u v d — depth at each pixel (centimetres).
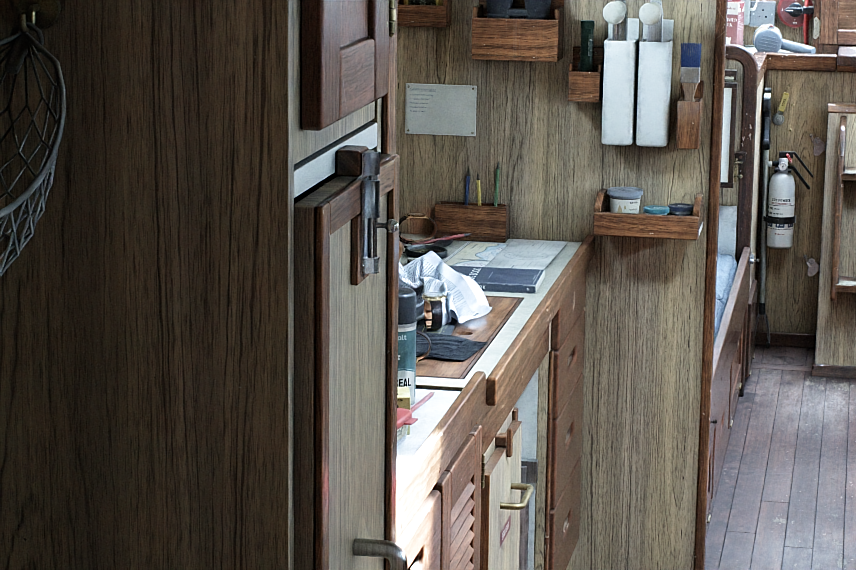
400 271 376.8
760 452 592.8
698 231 433.6
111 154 153.5
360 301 169.3
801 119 700.4
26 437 159.2
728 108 629.8
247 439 155.7
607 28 441.0
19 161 155.0
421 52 449.6
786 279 711.7
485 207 447.9
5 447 159.7
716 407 503.5
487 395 332.0
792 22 725.1
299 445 157.1
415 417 315.1
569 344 427.2
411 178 455.4
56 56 152.9
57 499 159.7
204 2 149.9
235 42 150.1
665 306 450.0
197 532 158.0
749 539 519.8
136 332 155.8
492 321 377.1
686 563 460.2
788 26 730.8
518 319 378.9
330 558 163.8
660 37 432.0
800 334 713.3
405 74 451.2
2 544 161.3
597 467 459.8
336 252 160.5
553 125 447.1
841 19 702.2
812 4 723.6
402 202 456.8
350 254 165.0
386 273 178.3
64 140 154.0
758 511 541.3
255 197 152.0
